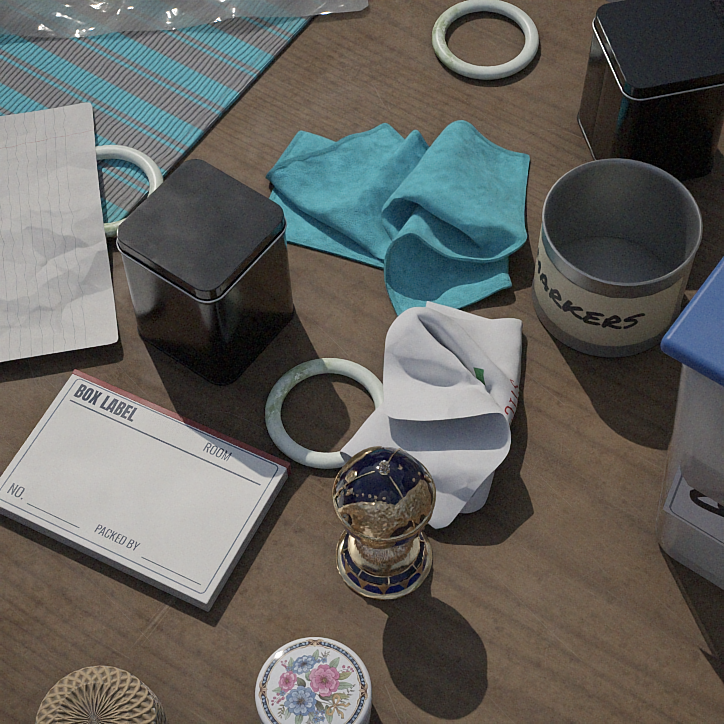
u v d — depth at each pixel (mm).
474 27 1108
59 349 951
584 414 933
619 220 984
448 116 1063
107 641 857
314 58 1093
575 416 933
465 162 1004
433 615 864
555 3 1120
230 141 1053
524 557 883
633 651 851
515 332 950
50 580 878
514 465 915
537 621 861
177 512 887
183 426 918
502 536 890
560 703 836
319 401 940
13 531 895
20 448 911
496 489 907
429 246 971
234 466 903
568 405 937
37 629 862
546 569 879
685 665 847
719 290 712
